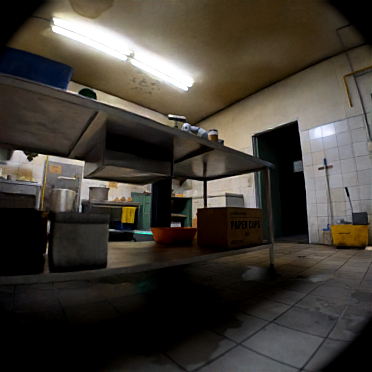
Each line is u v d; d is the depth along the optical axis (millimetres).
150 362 476
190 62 3218
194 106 4559
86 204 3389
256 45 2819
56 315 688
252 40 2732
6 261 568
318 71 3052
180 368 456
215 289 1073
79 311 747
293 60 3061
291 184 6875
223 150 1195
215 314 773
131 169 1175
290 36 2601
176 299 932
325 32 2436
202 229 1424
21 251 603
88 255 707
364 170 2466
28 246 626
